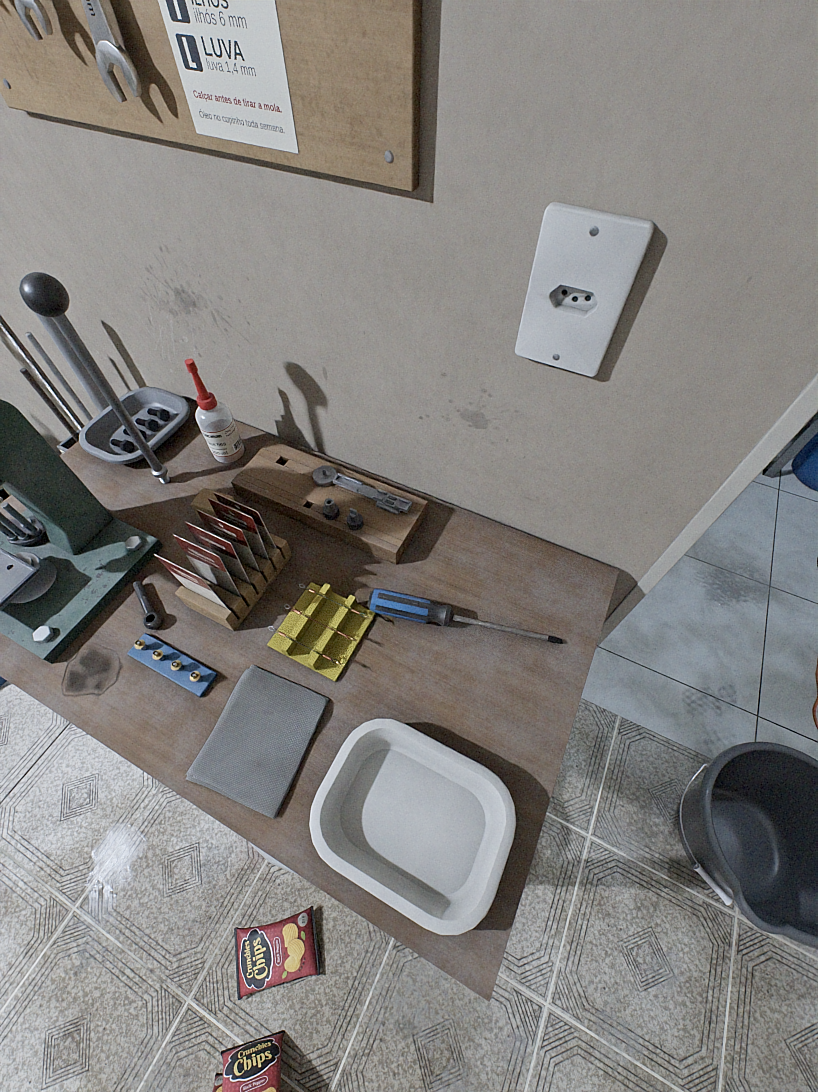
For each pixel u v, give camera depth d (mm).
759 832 1120
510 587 566
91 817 1146
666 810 1150
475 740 471
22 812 1152
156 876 1081
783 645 1382
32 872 1086
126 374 799
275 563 560
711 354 358
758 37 238
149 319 652
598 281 347
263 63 338
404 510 583
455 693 496
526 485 557
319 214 419
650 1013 953
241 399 697
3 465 462
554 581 570
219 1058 920
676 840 1116
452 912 380
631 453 457
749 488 1714
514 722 480
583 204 324
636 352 383
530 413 477
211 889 1067
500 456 541
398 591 563
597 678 1330
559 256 346
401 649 523
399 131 331
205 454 689
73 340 473
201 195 461
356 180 371
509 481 566
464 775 438
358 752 451
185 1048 927
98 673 509
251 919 1037
